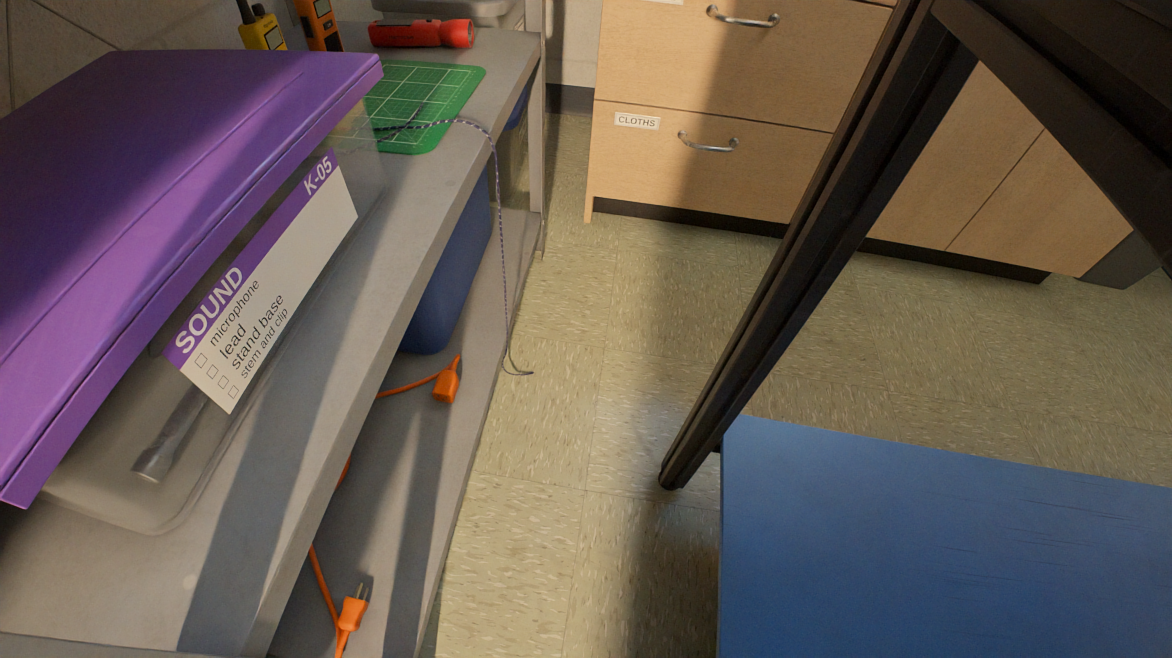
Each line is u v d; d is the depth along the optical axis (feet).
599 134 3.204
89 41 1.455
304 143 0.978
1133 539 1.678
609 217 3.999
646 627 2.147
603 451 2.696
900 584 1.596
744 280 3.597
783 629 1.508
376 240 1.341
